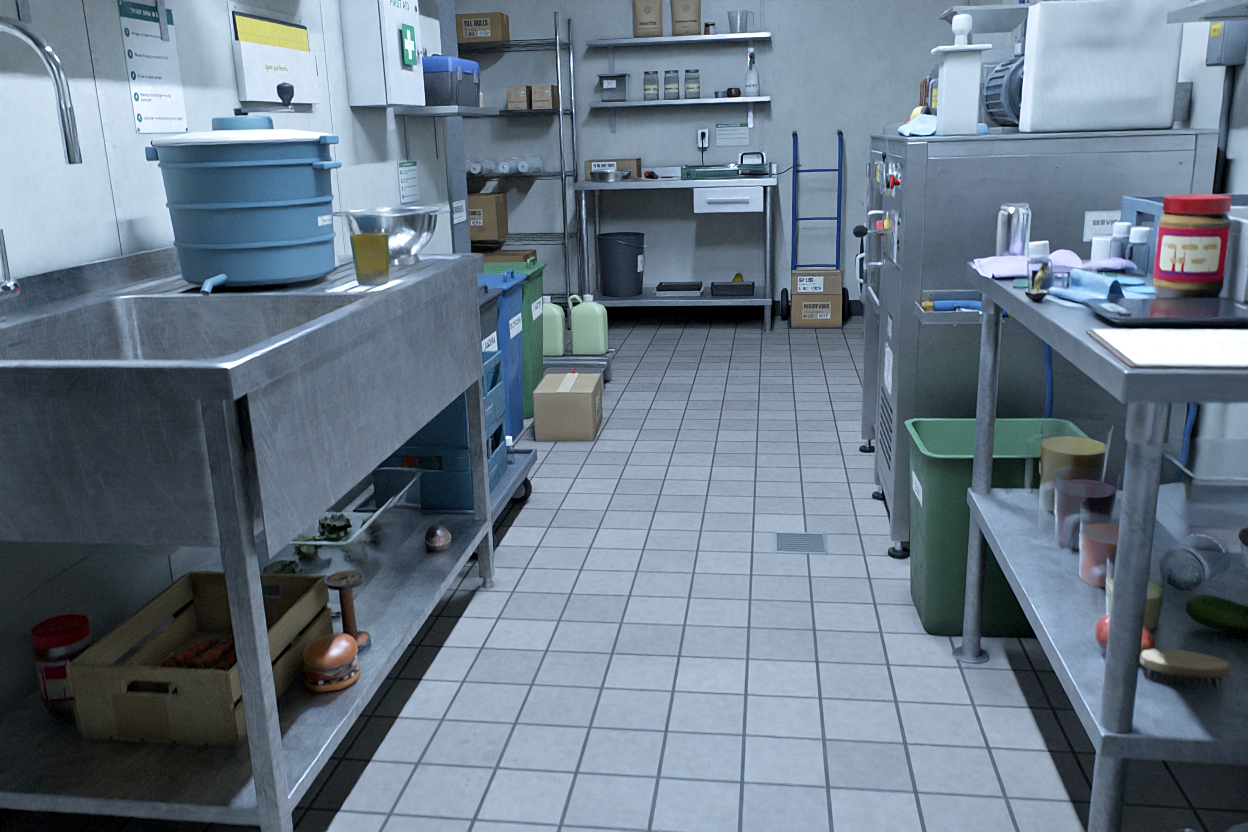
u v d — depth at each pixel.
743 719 2.175
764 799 1.915
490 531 2.813
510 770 2.027
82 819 1.921
